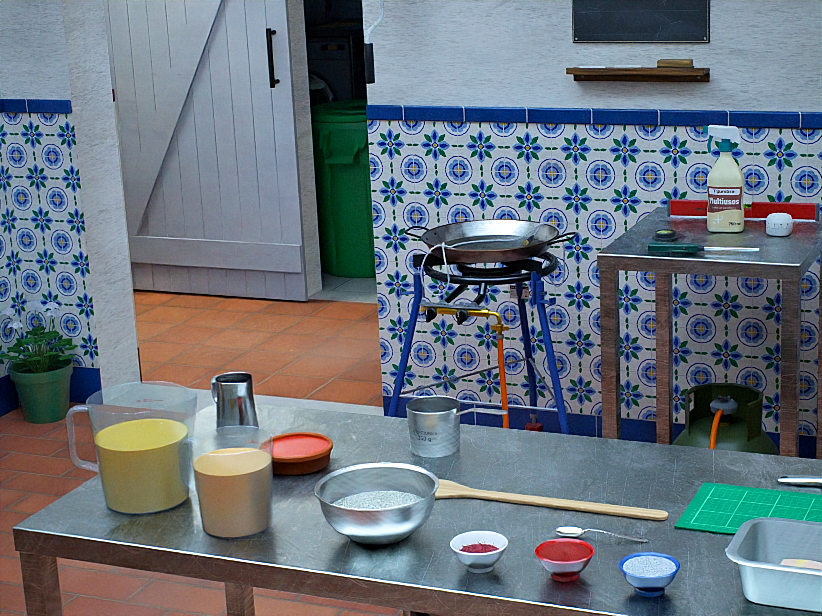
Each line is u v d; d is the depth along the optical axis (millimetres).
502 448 2674
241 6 6645
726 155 4121
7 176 5596
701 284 4714
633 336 4842
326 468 2624
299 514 2444
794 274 3828
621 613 2077
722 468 2542
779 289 4625
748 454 2594
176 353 6287
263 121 6747
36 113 5499
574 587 2157
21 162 5579
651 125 4644
